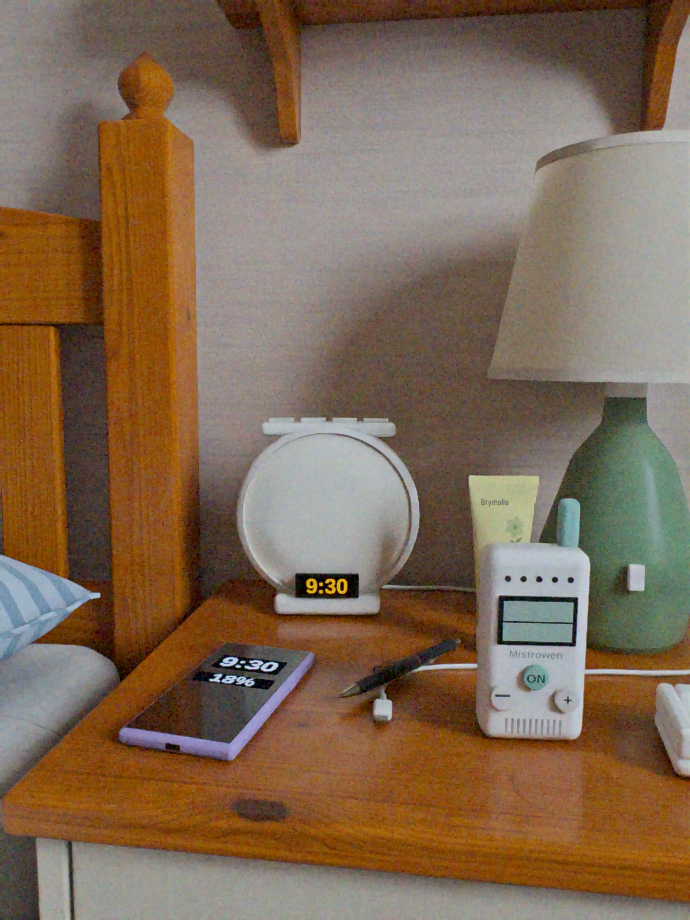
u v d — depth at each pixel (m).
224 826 0.380
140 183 0.682
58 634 0.774
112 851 0.406
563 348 0.542
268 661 0.549
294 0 0.687
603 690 0.531
